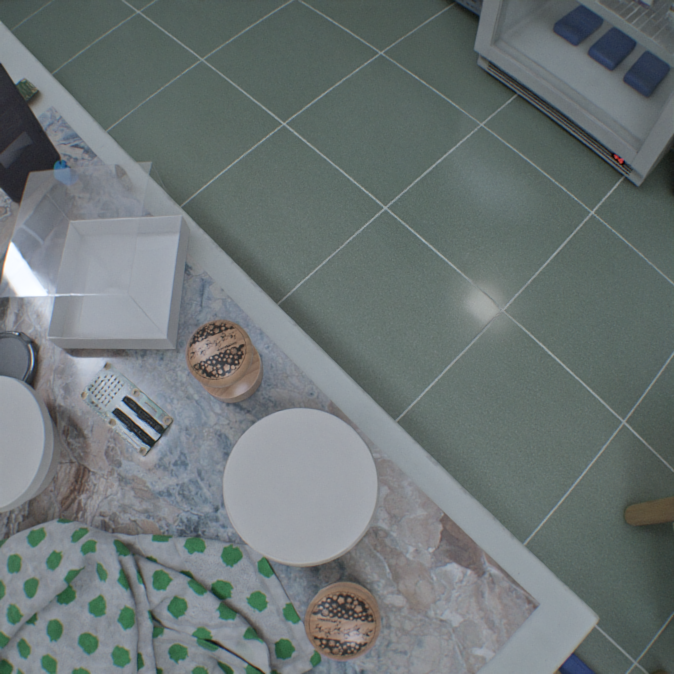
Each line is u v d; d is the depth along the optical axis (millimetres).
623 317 1410
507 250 1479
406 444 424
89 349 450
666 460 1282
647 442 1299
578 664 1018
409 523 401
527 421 1327
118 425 426
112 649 338
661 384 1347
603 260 1466
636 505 1191
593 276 1450
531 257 1471
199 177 1575
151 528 402
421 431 1325
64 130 531
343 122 1629
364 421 430
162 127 1643
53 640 338
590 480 1274
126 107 1679
